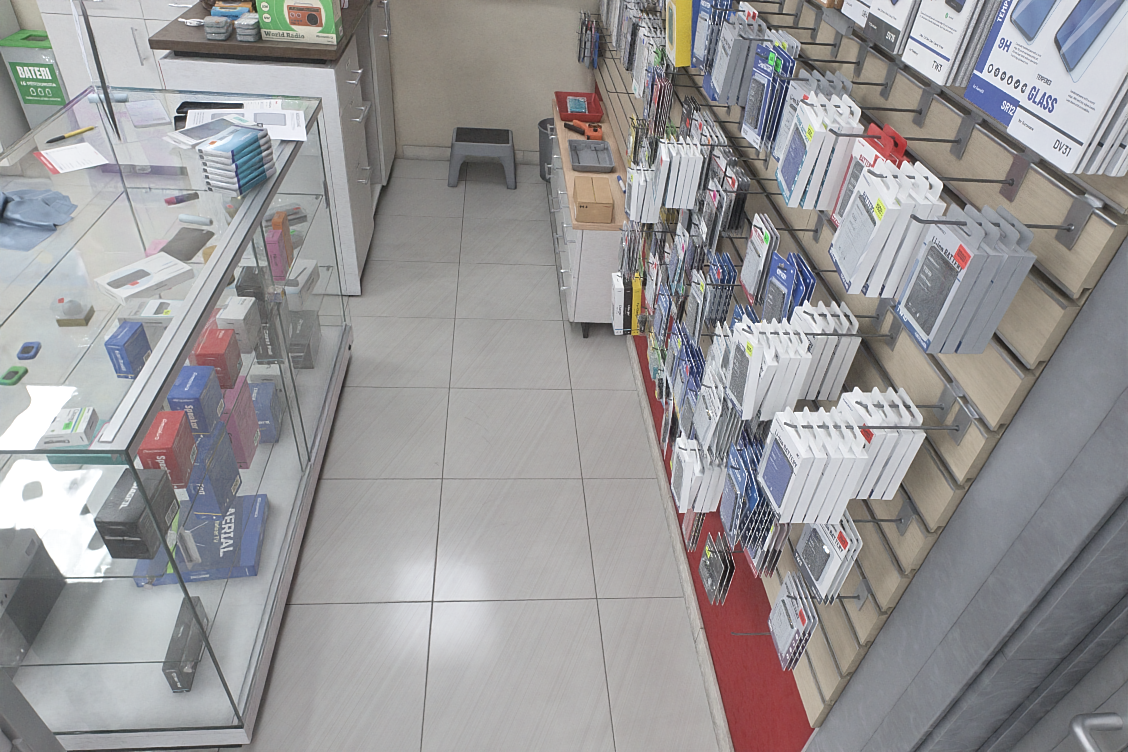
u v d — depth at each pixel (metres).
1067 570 0.712
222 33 2.456
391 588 2.005
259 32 2.480
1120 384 0.647
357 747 1.673
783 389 0.987
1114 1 0.530
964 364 0.840
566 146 3.217
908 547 0.947
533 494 2.311
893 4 0.823
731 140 1.687
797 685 1.278
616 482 2.378
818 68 1.227
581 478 2.382
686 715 1.790
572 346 2.941
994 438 0.801
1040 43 0.612
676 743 1.735
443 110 4.089
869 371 1.050
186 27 2.538
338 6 2.519
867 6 0.907
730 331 1.349
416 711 1.748
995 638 0.795
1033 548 0.741
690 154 1.468
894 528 0.980
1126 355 0.642
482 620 1.950
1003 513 0.792
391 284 3.195
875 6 0.862
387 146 3.802
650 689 1.835
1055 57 0.585
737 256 1.617
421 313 3.041
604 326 3.068
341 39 2.568
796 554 1.051
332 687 1.778
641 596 2.047
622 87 3.088
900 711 0.974
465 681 1.815
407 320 2.994
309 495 2.107
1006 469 0.788
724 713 1.719
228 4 2.603
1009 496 0.783
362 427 2.487
